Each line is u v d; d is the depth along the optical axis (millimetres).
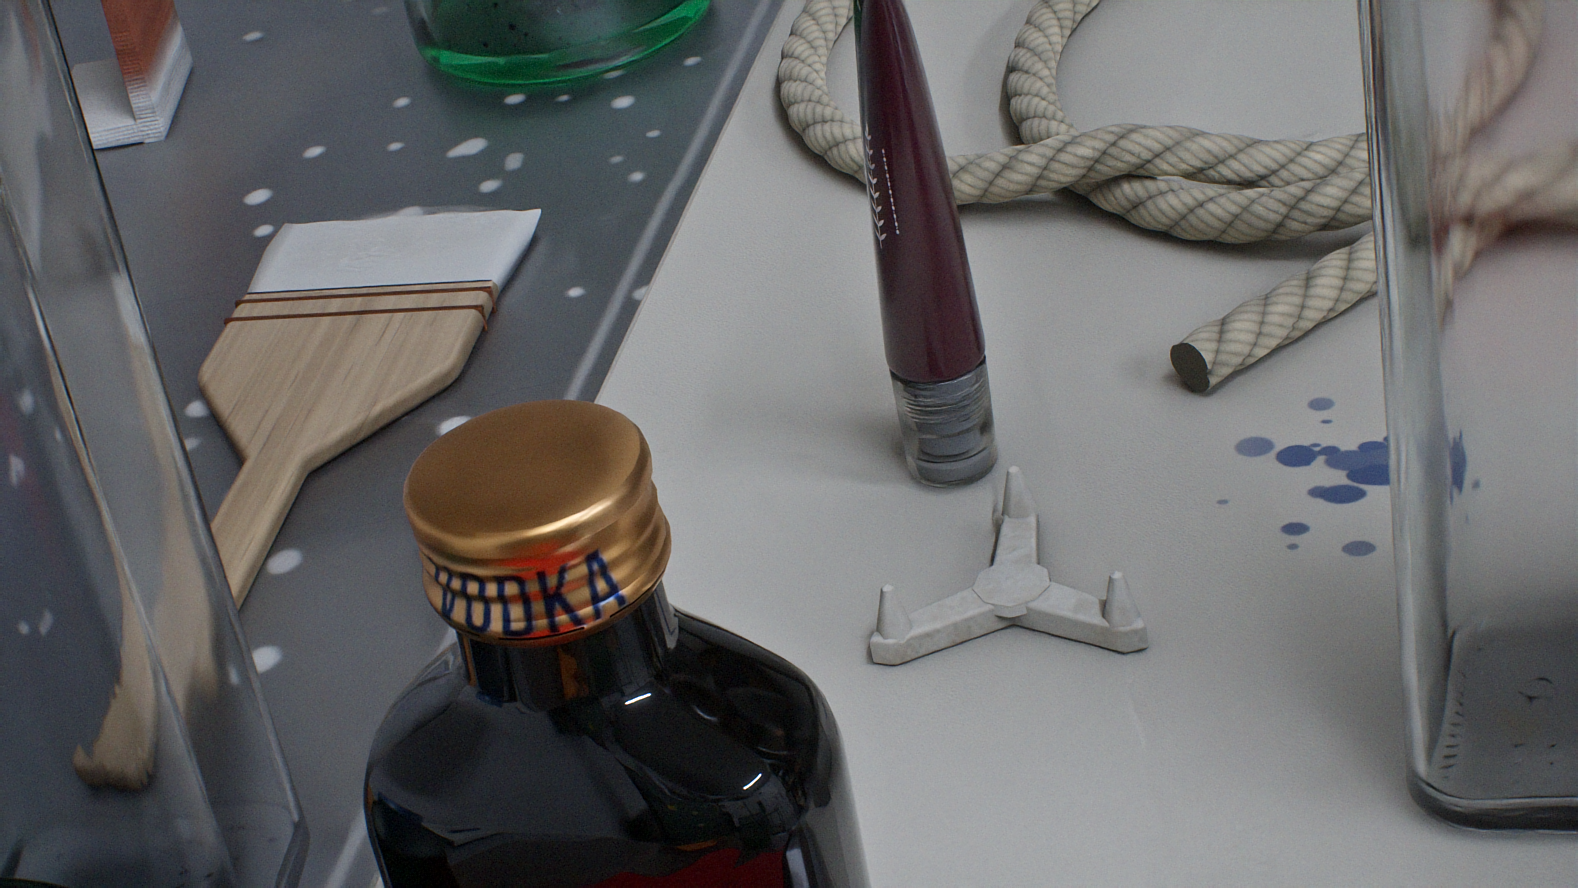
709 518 588
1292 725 508
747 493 593
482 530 369
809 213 683
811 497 588
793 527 581
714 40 807
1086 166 647
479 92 803
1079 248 651
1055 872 487
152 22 812
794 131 718
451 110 797
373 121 799
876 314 642
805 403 617
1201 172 643
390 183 767
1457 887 469
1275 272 631
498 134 780
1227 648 529
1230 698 517
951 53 739
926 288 555
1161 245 647
